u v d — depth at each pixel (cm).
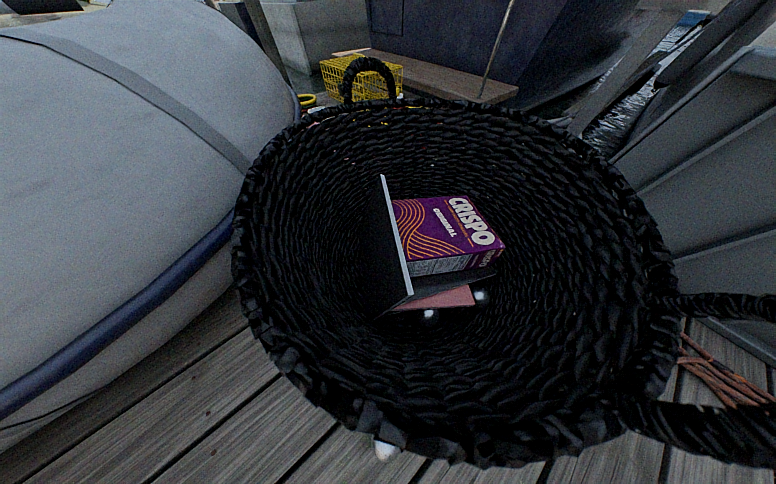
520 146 27.3
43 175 12.5
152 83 17.3
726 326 30.6
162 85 17.9
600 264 17.0
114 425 24.4
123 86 15.8
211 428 25.1
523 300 24.3
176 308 21.6
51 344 14.1
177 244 19.1
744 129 20.6
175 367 28.5
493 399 10.4
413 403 9.5
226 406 26.0
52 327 13.8
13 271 11.9
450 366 16.7
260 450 23.5
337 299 29.2
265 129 27.2
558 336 14.6
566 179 23.2
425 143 35.2
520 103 156.8
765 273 25.5
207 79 21.3
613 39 168.0
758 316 7.5
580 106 119.1
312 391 8.0
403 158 38.1
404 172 40.7
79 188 13.6
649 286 12.5
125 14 19.4
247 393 26.9
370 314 29.8
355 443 24.1
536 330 17.2
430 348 26.3
